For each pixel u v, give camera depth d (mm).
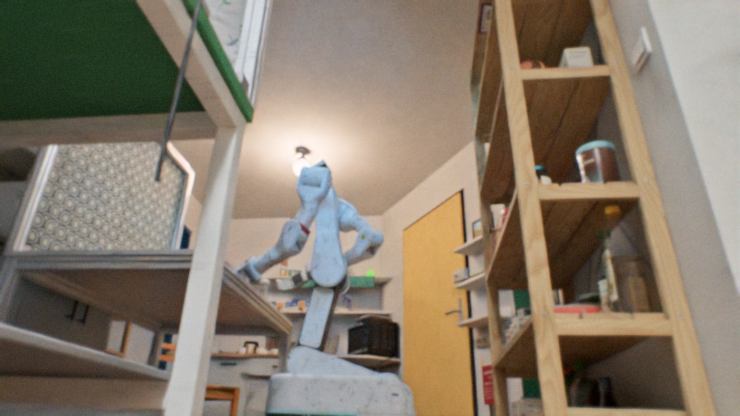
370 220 5472
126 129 965
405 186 4831
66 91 919
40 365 627
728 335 906
